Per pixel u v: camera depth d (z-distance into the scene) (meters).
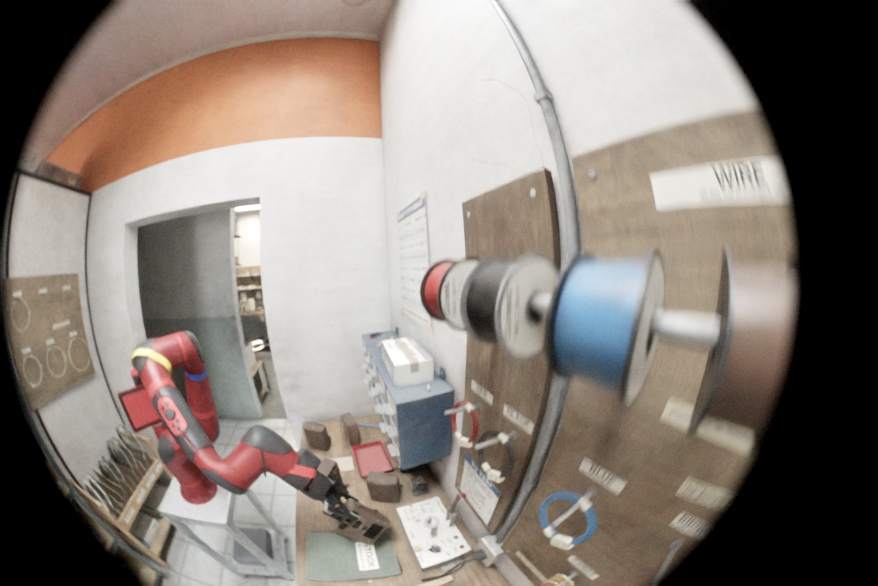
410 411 0.512
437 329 0.649
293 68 0.930
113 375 0.614
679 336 0.059
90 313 0.539
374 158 1.125
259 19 0.628
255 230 4.613
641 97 0.091
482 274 0.227
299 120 0.988
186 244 1.776
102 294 0.605
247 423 1.950
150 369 0.310
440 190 0.568
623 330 0.079
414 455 0.525
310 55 0.948
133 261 0.785
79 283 0.446
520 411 0.295
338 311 1.115
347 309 1.127
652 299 0.077
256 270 4.490
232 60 0.780
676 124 0.061
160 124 0.679
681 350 0.086
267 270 1.001
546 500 0.165
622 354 0.077
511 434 0.297
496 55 0.268
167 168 0.758
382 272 1.171
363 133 1.098
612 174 0.149
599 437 0.155
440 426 0.542
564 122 0.203
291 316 1.046
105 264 0.614
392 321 1.164
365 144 1.105
